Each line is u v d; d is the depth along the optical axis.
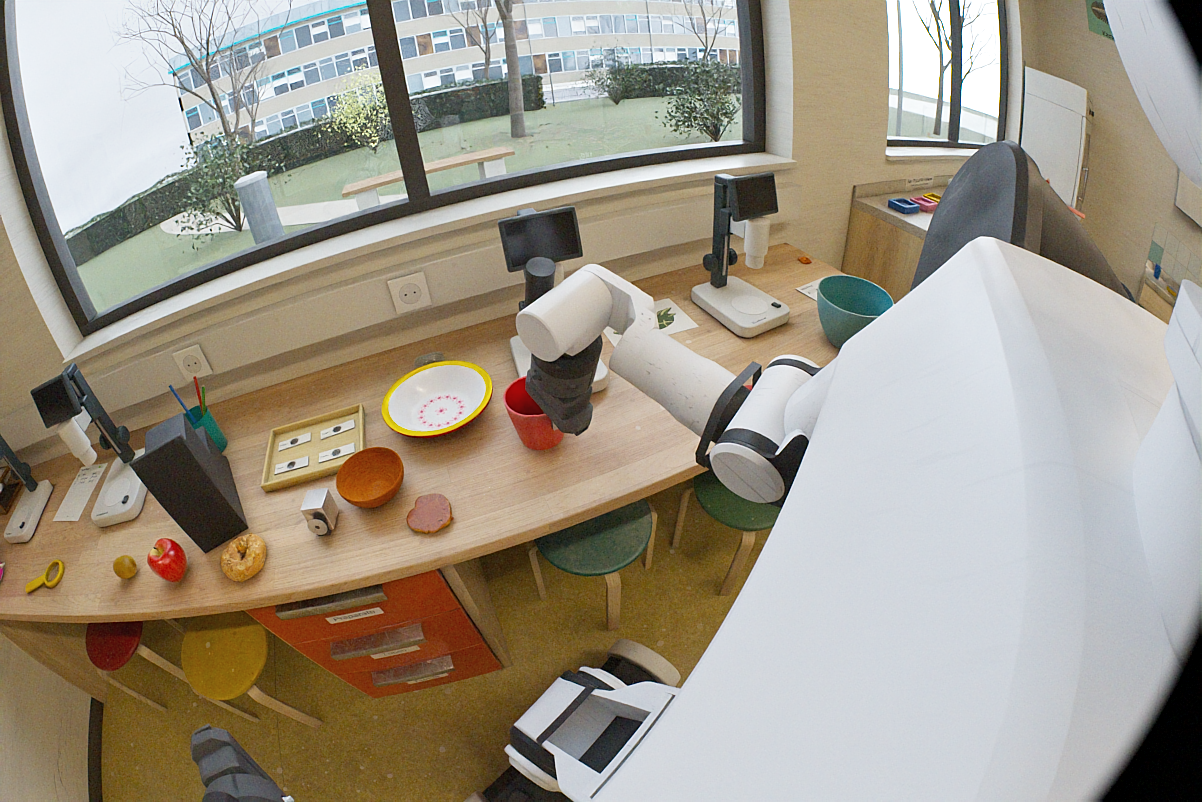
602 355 0.964
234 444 0.873
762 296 1.008
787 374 0.376
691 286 1.157
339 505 0.712
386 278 0.963
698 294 1.054
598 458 0.733
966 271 0.084
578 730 0.437
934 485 0.051
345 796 0.729
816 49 0.990
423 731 0.913
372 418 0.894
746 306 0.980
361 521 0.680
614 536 1.018
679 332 0.993
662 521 1.402
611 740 0.402
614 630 1.120
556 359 0.495
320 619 0.676
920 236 1.082
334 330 0.984
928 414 0.064
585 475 0.707
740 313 0.961
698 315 1.039
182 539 0.654
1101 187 1.161
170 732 0.783
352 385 1.000
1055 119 1.184
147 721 0.789
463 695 1.003
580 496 0.675
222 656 0.786
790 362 0.385
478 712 0.958
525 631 1.156
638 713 0.379
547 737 0.419
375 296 0.976
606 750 0.387
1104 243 1.276
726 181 0.896
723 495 1.054
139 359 0.846
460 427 0.776
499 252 1.014
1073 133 1.074
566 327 0.477
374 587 0.629
